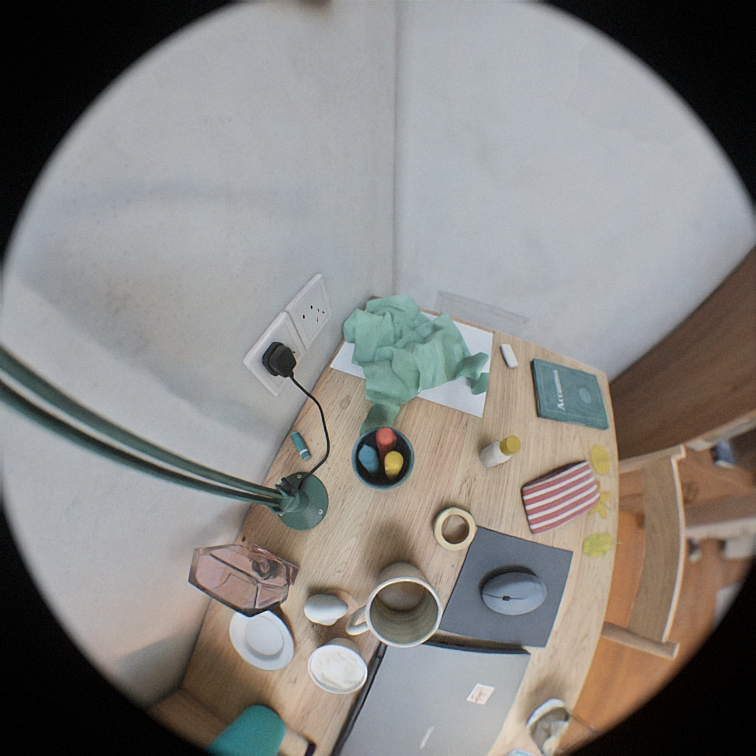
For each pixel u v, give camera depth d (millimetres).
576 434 339
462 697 129
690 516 447
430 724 107
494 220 411
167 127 54
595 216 293
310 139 166
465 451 332
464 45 135
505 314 611
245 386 232
